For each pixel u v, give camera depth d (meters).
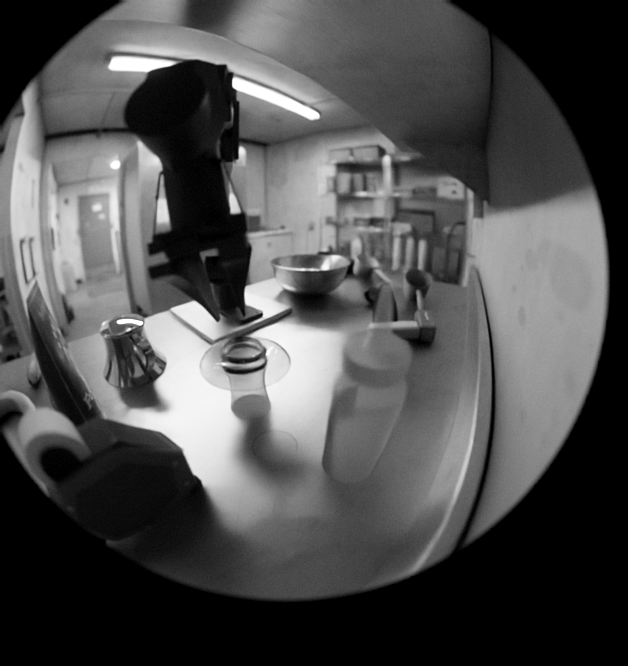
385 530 0.106
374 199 2.972
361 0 0.092
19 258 0.833
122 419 0.234
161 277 0.164
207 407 0.288
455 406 0.246
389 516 0.121
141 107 0.103
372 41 0.164
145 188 1.933
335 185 2.927
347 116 2.492
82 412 0.156
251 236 3.278
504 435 0.091
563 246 0.069
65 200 3.588
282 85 1.751
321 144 3.258
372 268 0.849
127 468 0.093
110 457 0.085
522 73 0.051
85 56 0.550
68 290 3.480
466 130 0.359
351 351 0.156
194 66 0.105
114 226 4.780
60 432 0.064
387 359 0.143
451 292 0.704
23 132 0.552
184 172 0.173
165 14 0.093
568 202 0.055
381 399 0.294
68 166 2.563
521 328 0.140
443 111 0.310
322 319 0.564
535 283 0.121
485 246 0.504
